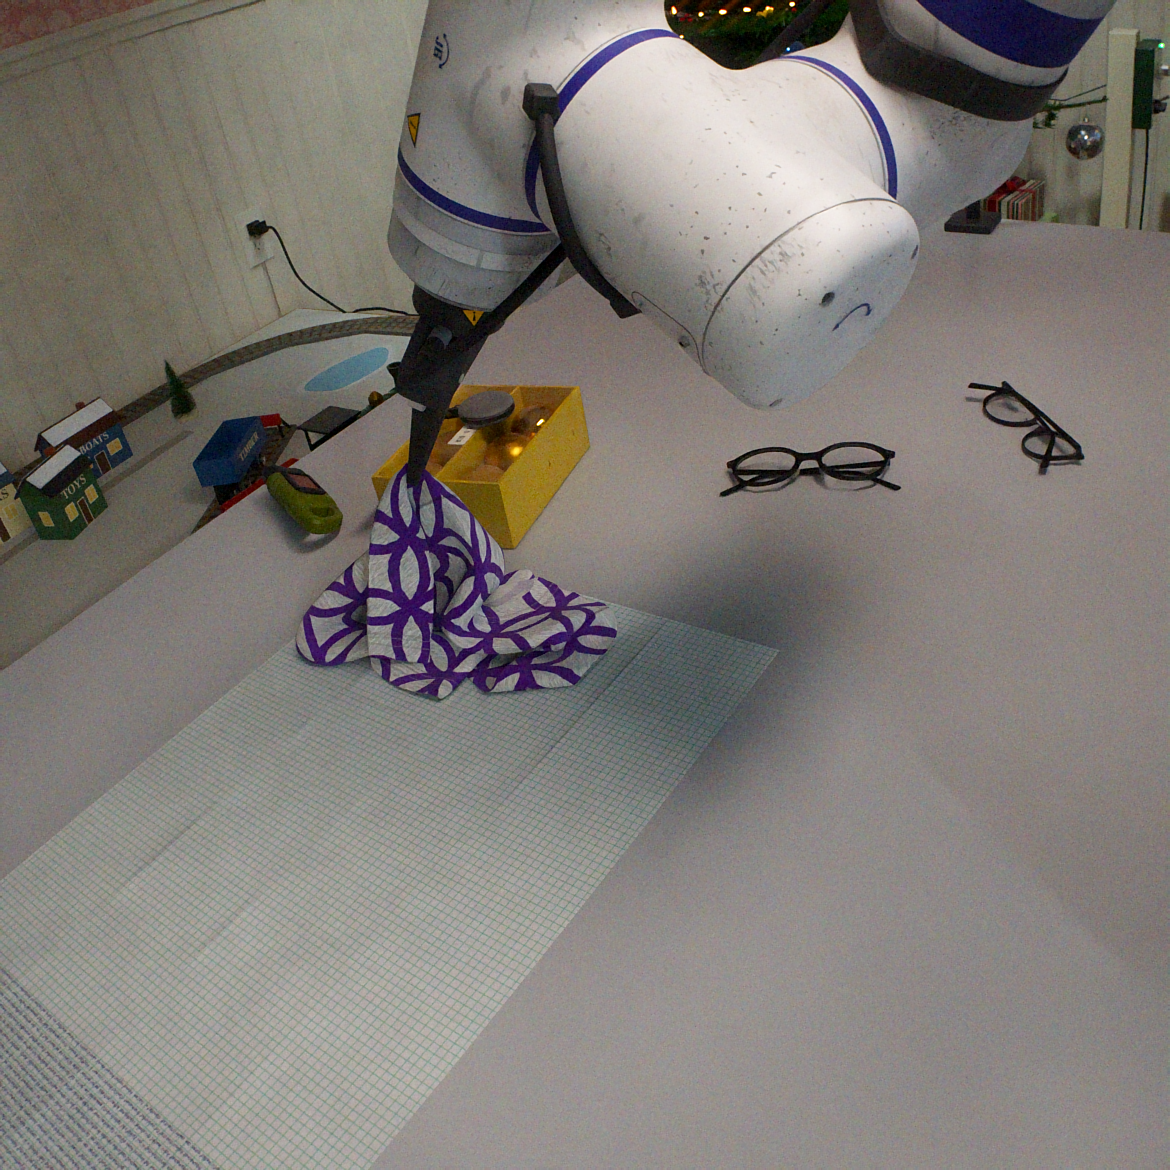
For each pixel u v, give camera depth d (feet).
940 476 2.732
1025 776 1.872
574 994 1.687
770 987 1.630
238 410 6.024
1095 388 2.970
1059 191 8.697
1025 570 2.353
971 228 4.153
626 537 2.762
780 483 2.843
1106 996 1.489
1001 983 1.550
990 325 3.428
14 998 1.855
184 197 6.482
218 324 6.937
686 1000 1.640
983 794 1.859
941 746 1.974
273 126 6.884
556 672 2.306
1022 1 1.232
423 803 2.104
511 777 2.121
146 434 6.007
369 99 7.494
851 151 1.331
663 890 1.826
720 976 1.664
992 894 1.685
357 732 2.318
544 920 1.818
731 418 3.195
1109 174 7.055
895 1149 1.376
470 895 1.893
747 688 2.208
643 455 3.103
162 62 6.089
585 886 1.864
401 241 1.692
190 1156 1.546
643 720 2.187
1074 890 1.655
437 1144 1.509
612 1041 1.604
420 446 2.126
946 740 1.984
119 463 5.726
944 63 1.327
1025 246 3.965
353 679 2.476
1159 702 1.947
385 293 8.114
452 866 1.956
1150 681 1.996
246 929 1.913
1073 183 8.582
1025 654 2.131
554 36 1.327
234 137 6.659
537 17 1.316
